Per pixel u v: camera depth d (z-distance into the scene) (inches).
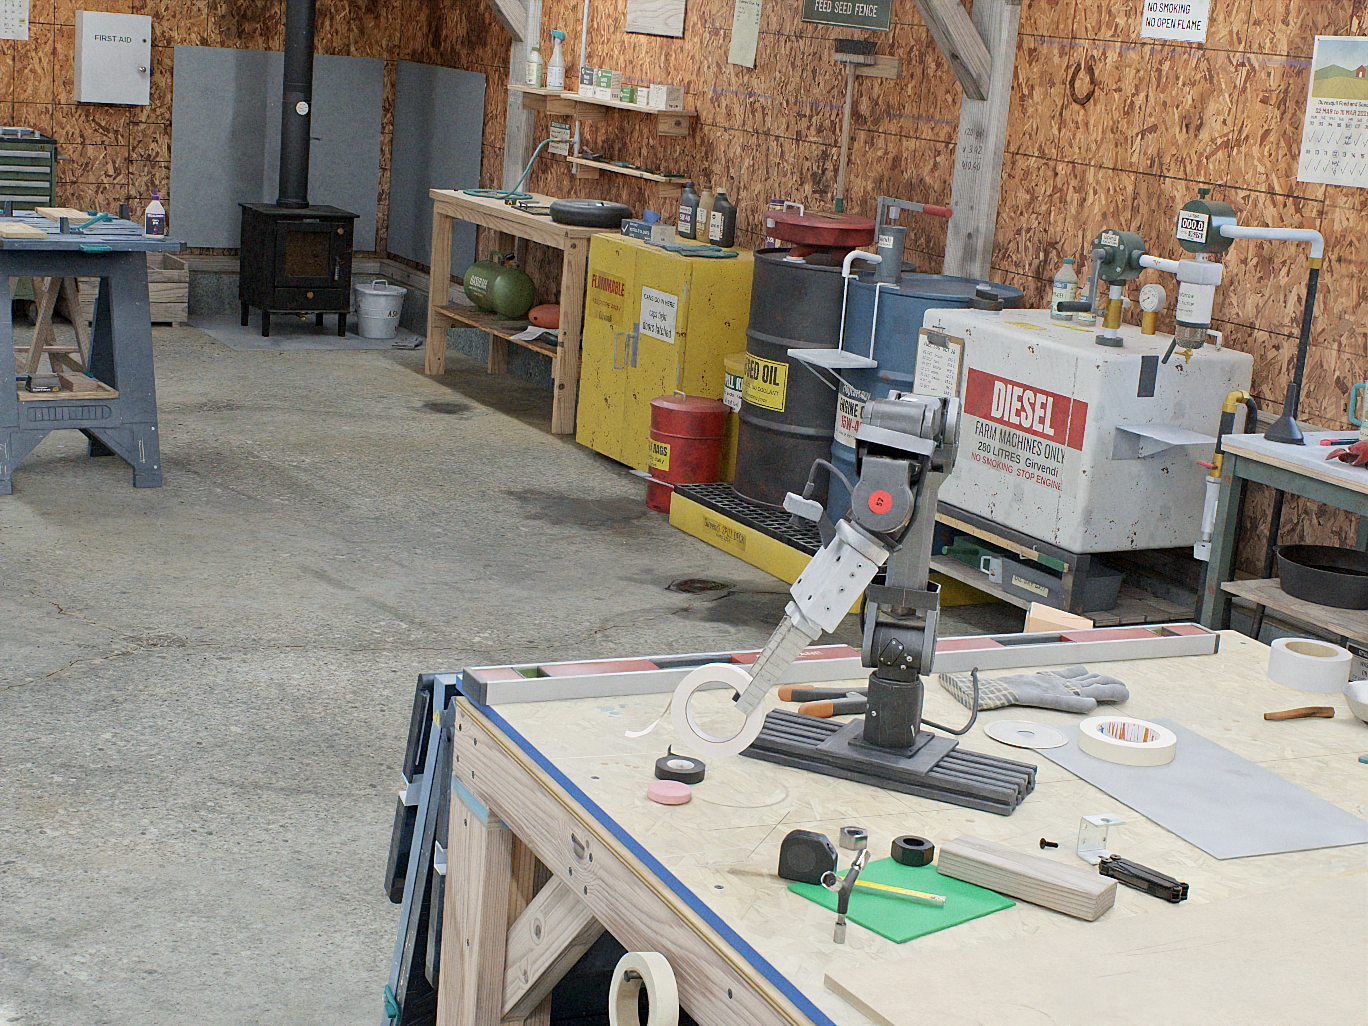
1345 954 85.61
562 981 128.48
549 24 414.46
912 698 101.49
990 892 89.56
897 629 101.18
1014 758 107.01
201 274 463.51
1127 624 272.18
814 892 88.00
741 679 88.27
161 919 168.64
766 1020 80.83
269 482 317.05
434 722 116.02
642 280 335.53
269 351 427.47
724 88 359.70
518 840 109.22
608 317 345.70
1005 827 97.54
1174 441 234.15
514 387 411.20
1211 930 86.83
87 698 217.63
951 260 304.16
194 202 462.53
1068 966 82.28
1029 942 84.16
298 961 163.47
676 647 252.39
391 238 484.06
